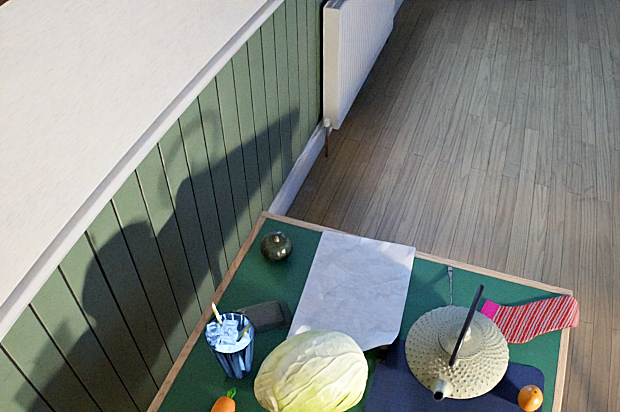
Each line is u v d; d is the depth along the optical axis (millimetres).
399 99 2924
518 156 2598
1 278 915
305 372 941
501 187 2453
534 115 2824
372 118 2812
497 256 2182
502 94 2956
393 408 1036
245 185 1908
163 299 1527
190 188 1531
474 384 1007
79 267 1128
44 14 863
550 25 3540
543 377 1063
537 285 1229
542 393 1038
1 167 862
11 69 828
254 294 1236
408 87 3001
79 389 1211
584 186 2448
